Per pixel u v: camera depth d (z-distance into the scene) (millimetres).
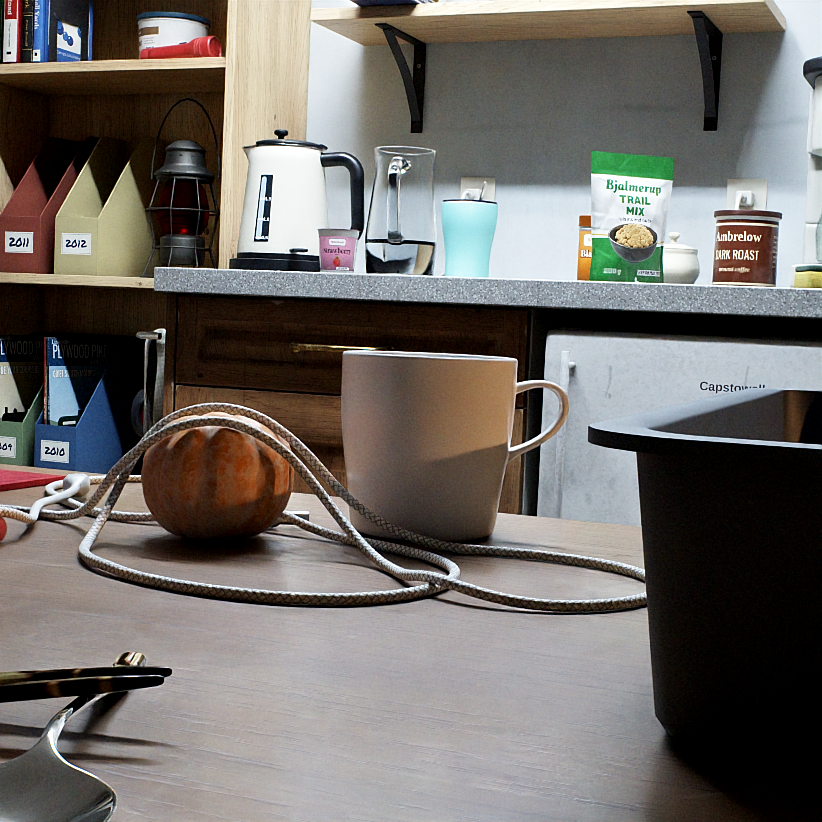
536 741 360
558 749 354
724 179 2515
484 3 2427
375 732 362
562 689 413
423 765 337
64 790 290
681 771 341
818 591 334
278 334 2239
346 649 451
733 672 344
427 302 2092
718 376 1944
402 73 2663
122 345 2860
